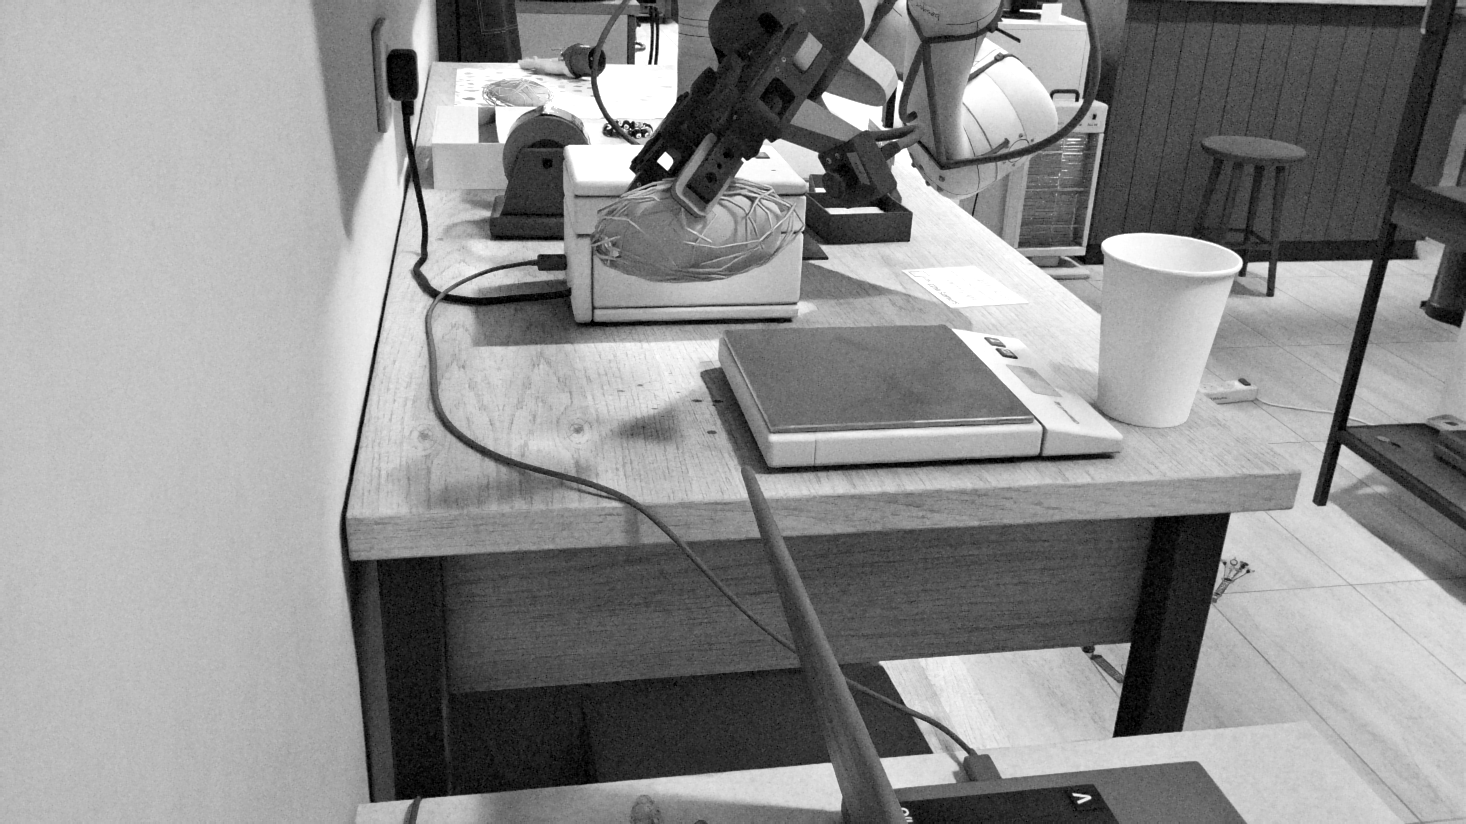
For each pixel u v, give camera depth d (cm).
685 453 80.4
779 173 100.5
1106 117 413.7
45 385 25.7
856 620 87.3
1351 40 416.0
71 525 26.9
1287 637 228.0
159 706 33.3
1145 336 84.1
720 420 85.3
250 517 46.4
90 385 28.5
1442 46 233.5
